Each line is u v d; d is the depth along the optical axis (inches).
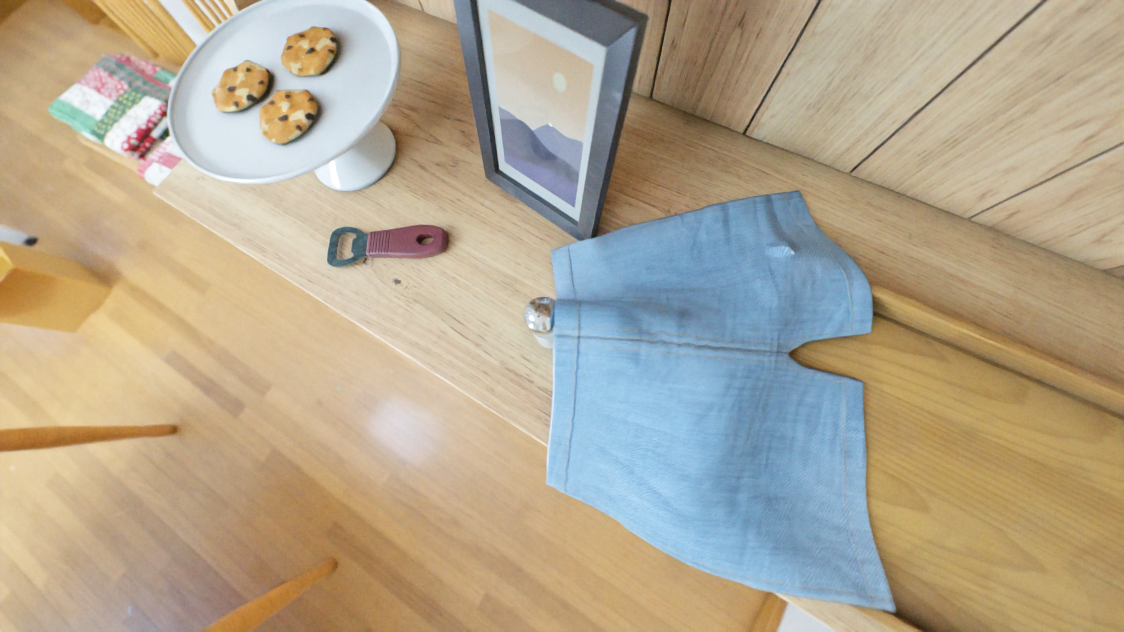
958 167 12.58
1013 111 10.53
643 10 13.50
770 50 12.45
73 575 44.99
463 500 43.53
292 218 16.76
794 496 11.33
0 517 47.75
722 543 10.56
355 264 15.82
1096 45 8.69
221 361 51.15
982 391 12.09
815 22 11.13
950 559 10.93
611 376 11.18
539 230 15.51
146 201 60.16
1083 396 11.66
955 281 13.47
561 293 14.41
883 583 10.25
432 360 14.35
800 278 12.23
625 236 14.79
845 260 12.65
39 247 59.43
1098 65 8.94
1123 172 10.44
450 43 18.91
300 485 45.62
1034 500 11.15
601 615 39.23
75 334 54.37
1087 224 12.05
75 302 52.98
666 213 15.22
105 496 47.33
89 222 59.97
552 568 40.82
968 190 13.07
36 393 52.24
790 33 11.72
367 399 47.89
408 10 19.85
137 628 42.74
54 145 65.47
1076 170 10.96
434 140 17.29
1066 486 11.18
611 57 8.34
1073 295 12.99
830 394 12.33
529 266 15.09
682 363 10.81
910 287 13.55
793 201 14.74
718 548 10.57
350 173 16.35
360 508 44.28
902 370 12.47
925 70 10.76
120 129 36.10
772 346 11.59
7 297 47.13
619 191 15.70
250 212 17.05
